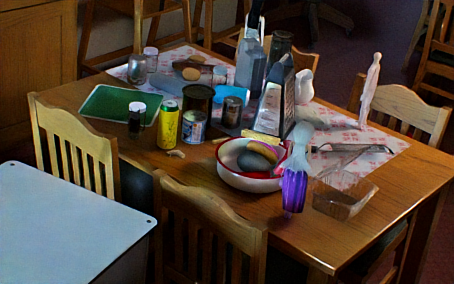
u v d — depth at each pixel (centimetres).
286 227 198.9
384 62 512.1
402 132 263.7
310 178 222.4
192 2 485.7
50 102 244.2
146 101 252.5
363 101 249.3
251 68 257.3
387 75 492.8
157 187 197.5
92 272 153.6
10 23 322.6
